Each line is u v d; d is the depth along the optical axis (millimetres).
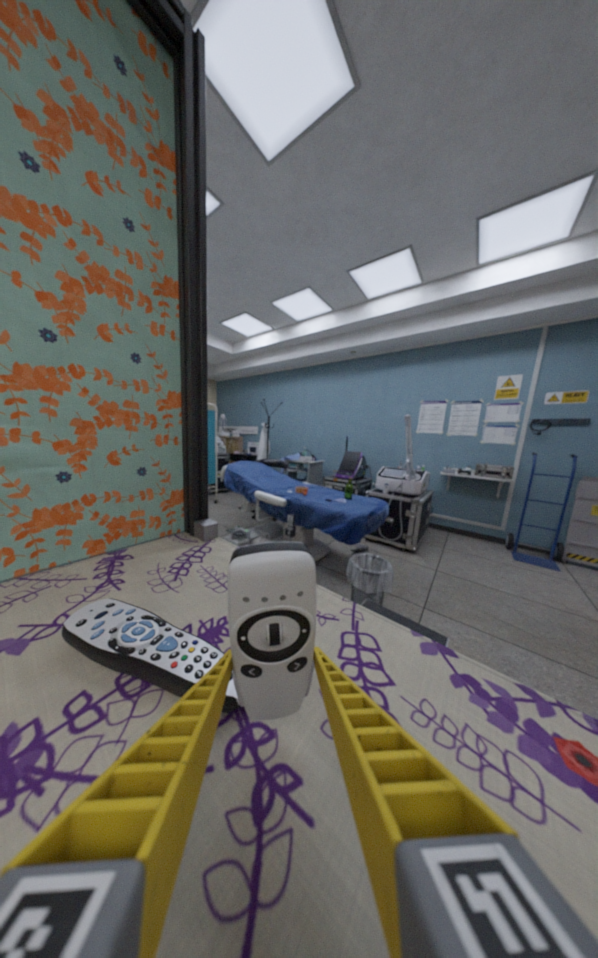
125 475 452
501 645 1416
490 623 1590
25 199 316
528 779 168
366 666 247
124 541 467
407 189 1647
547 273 2086
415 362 3292
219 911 116
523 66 1095
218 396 5934
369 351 3537
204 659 218
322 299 2964
